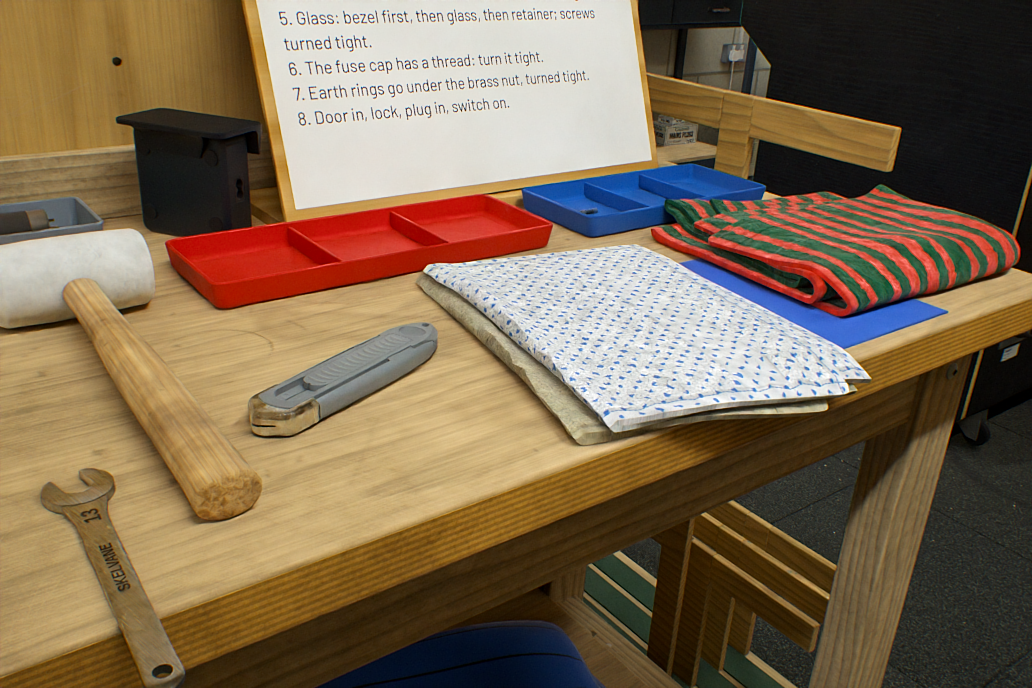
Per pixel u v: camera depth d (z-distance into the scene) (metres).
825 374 0.584
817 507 2.015
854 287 0.695
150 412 0.472
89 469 0.457
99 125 0.813
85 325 0.561
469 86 0.897
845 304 0.709
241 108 0.882
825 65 2.274
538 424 0.530
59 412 0.516
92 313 0.563
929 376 0.799
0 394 0.531
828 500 2.042
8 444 0.484
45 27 0.762
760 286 0.748
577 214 0.845
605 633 1.321
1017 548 1.914
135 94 0.821
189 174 0.760
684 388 0.541
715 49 4.700
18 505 0.436
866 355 0.641
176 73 0.835
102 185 0.815
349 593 0.433
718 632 1.466
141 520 0.430
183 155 0.753
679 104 1.137
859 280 0.703
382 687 1.120
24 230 0.735
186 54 0.835
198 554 0.410
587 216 0.834
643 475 0.536
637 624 1.576
